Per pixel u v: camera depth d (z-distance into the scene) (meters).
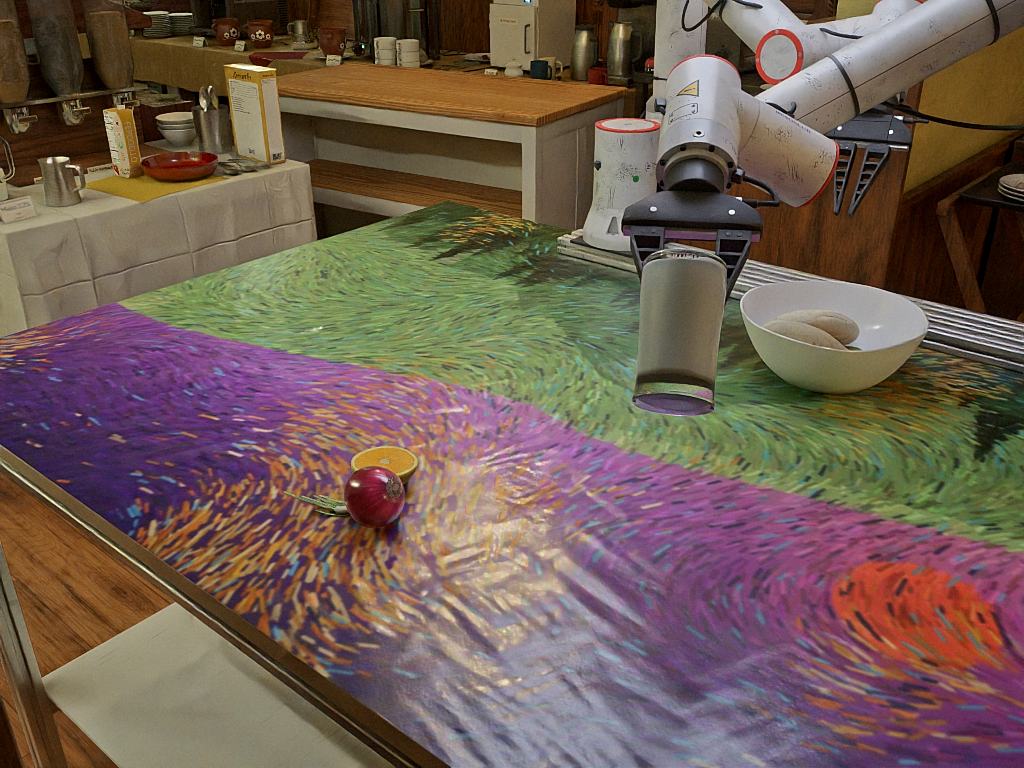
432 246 1.851
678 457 1.132
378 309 1.557
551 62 4.261
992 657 0.827
